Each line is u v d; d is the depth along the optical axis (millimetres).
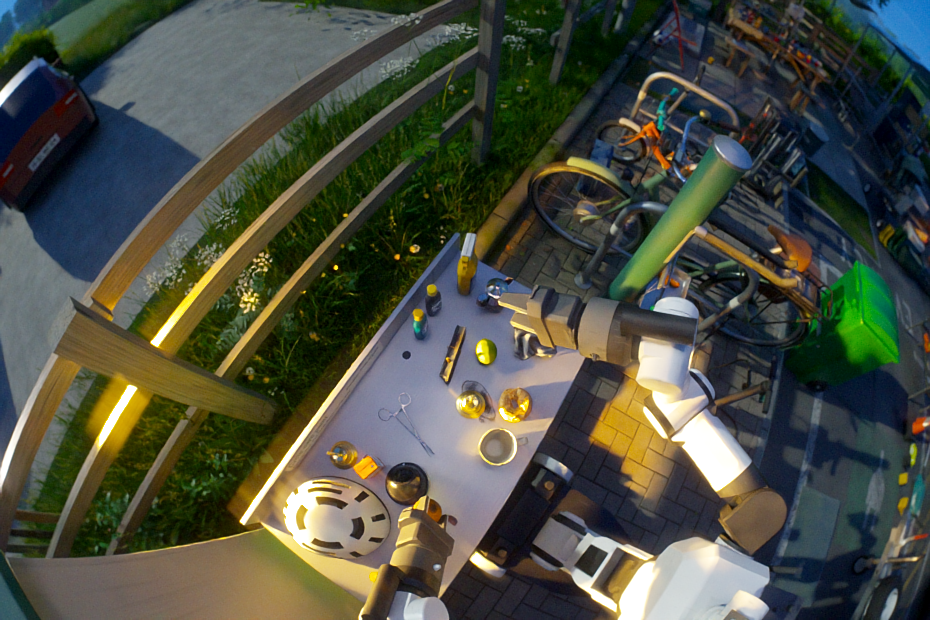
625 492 1581
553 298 520
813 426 1688
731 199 2538
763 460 1616
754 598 282
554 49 2994
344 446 849
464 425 916
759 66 4221
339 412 914
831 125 3744
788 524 1407
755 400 1792
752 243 783
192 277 1807
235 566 580
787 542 1352
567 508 1407
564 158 2580
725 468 501
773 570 375
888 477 1409
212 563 526
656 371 411
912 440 1469
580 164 1577
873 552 1132
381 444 883
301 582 711
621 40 3500
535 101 2764
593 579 746
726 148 612
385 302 1901
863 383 1810
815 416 1718
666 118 2458
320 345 1708
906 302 2217
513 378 976
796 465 1580
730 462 502
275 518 770
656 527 1490
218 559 556
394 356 991
